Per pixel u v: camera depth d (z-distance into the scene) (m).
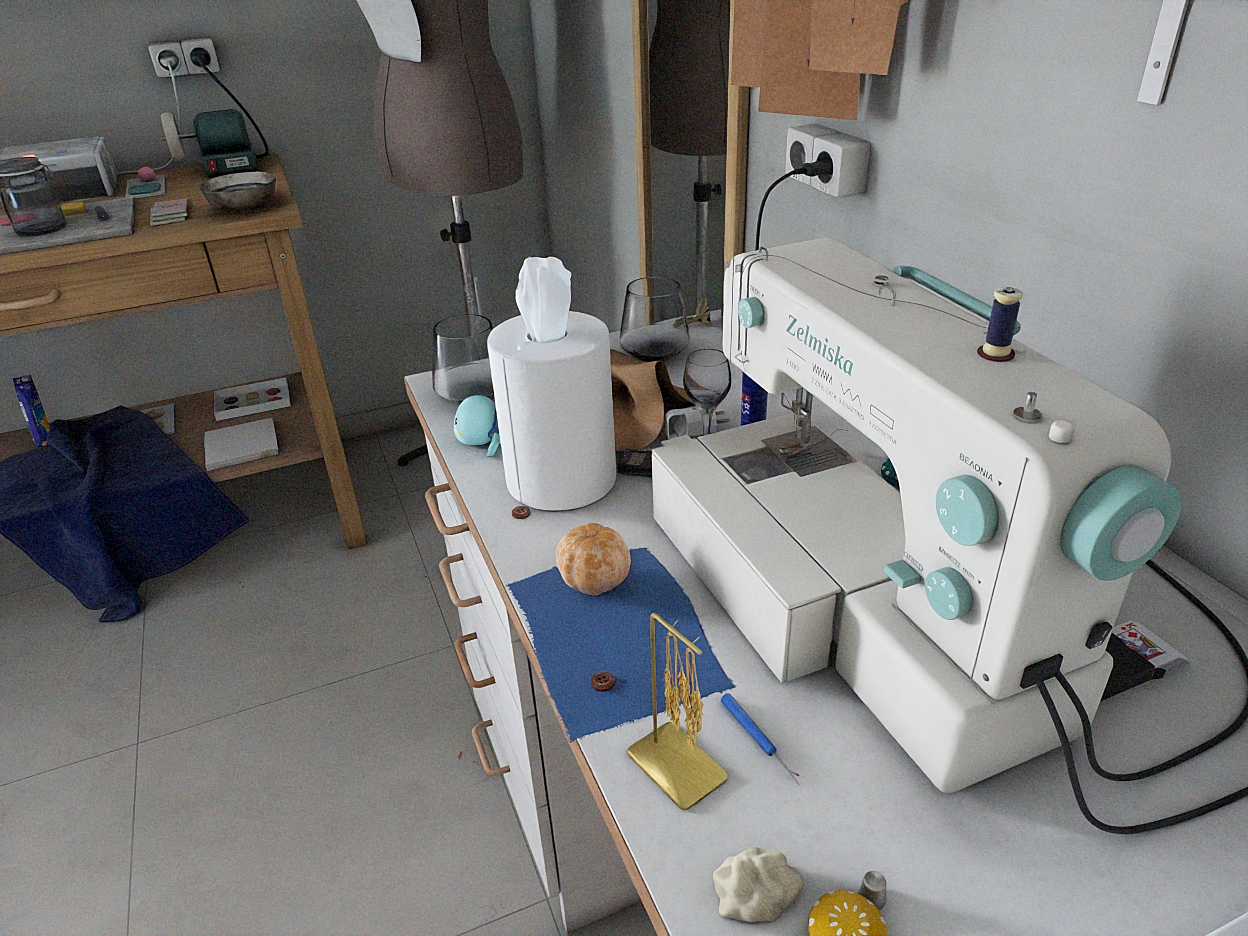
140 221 1.679
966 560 0.578
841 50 0.988
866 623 0.664
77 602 1.991
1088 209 0.845
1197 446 0.800
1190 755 0.651
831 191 1.143
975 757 0.610
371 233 2.291
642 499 0.957
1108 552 0.505
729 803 0.638
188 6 1.906
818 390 0.696
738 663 0.751
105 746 1.645
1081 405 0.542
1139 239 0.803
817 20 0.987
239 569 2.066
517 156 1.845
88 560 1.859
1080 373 0.901
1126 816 0.616
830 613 0.700
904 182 1.075
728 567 0.765
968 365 0.588
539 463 0.910
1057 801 0.628
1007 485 0.526
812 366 0.695
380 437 2.544
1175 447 0.821
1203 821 0.610
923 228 1.064
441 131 1.737
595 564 0.795
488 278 2.475
